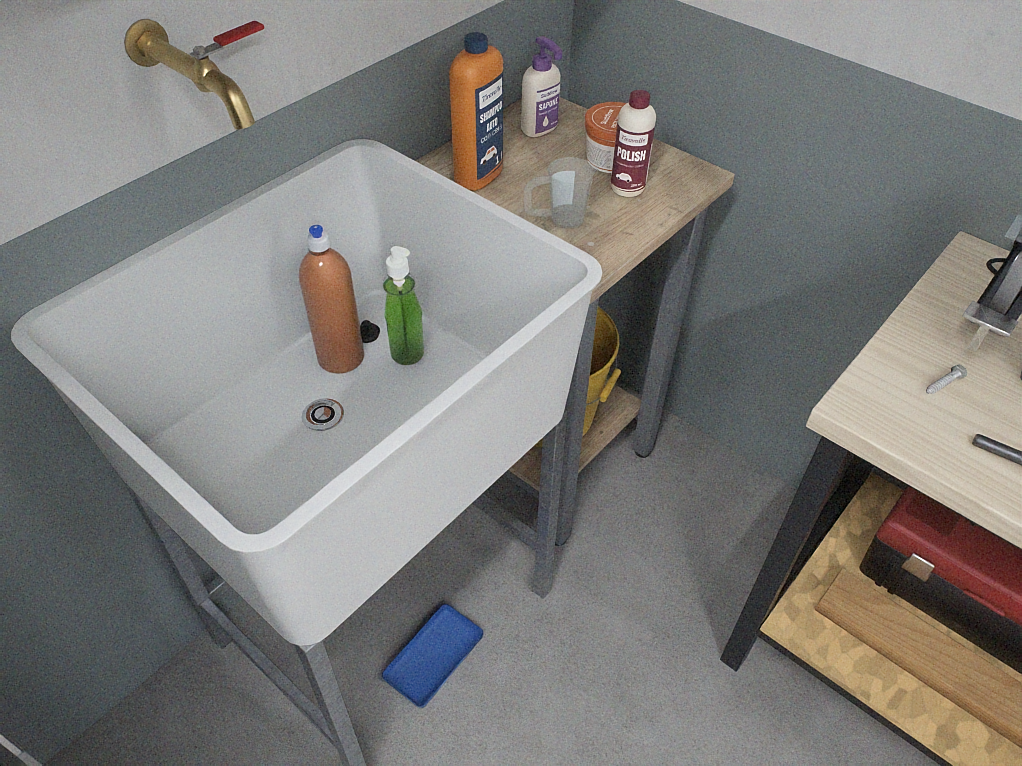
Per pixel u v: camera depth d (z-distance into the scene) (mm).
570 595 1803
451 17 1402
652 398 1887
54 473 1241
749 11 1409
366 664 1696
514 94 1638
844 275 1575
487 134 1369
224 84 941
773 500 1974
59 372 1006
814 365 1746
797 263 1630
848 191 1472
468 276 1347
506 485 1995
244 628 1745
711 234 1733
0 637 1320
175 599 1613
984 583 1416
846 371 1158
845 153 1436
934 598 1516
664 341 1753
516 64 1596
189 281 1223
